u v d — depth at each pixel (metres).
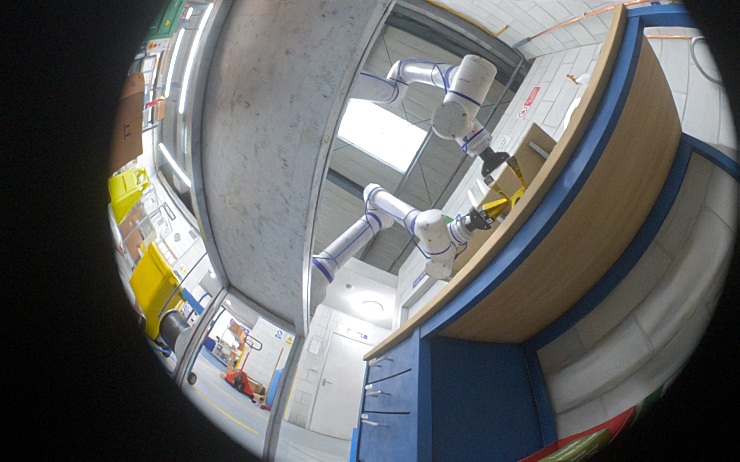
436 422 0.262
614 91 0.232
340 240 0.939
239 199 0.334
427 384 0.349
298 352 0.461
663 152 0.297
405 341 0.551
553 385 0.386
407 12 2.695
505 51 2.414
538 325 0.575
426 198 4.614
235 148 0.287
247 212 0.347
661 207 0.332
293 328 0.537
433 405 0.314
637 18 0.133
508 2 1.185
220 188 0.324
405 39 3.429
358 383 2.048
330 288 2.850
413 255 2.842
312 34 0.220
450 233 0.789
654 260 0.319
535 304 0.503
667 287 0.215
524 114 1.711
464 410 0.313
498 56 2.948
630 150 0.306
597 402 0.168
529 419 0.275
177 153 3.588
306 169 0.268
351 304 3.007
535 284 0.459
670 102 0.229
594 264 0.449
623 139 0.298
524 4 1.083
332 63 0.211
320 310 2.927
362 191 4.417
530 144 1.081
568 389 0.318
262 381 1.792
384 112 4.103
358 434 0.312
